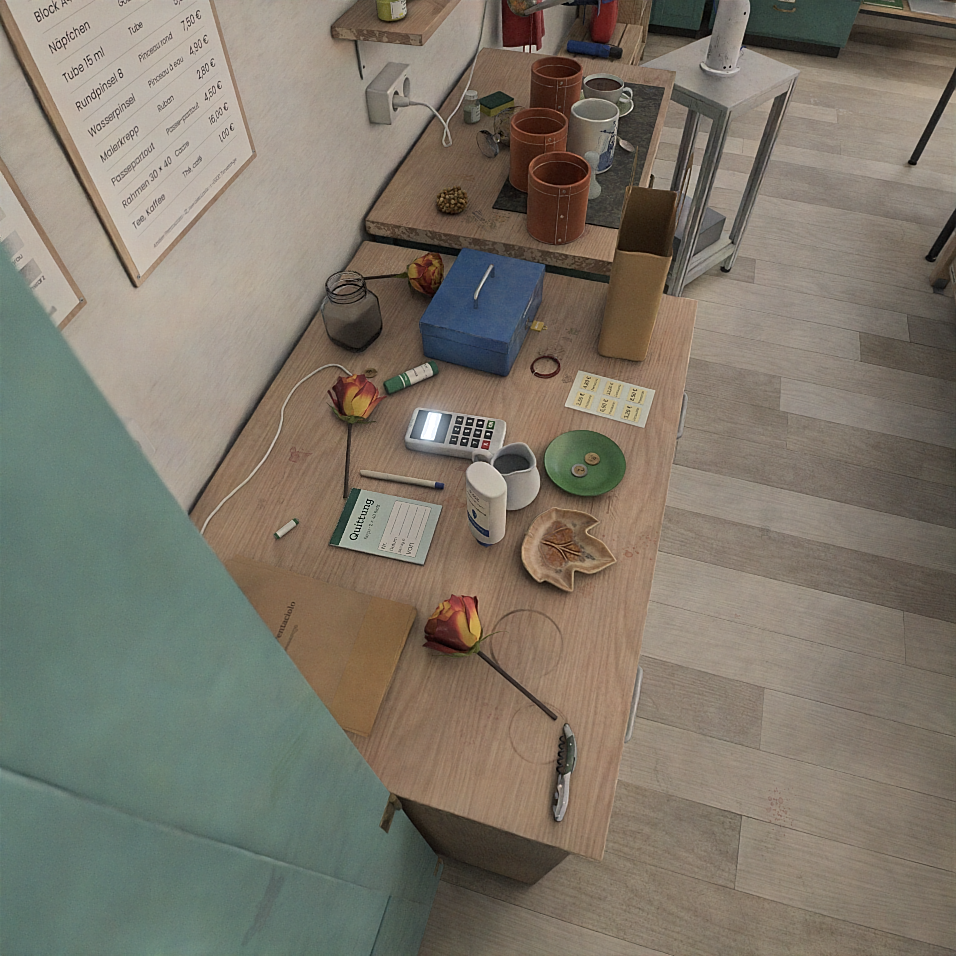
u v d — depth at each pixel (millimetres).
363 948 677
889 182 3037
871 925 1402
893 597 1849
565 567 957
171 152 815
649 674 1742
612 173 1475
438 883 1399
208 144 878
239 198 988
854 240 2780
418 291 1320
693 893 1452
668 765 1611
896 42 3948
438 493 1046
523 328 1195
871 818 1528
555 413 1135
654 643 1790
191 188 868
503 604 938
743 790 1574
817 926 1406
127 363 844
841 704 1683
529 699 862
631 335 1154
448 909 1446
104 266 767
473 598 905
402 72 1326
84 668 178
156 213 817
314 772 397
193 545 218
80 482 162
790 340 2437
